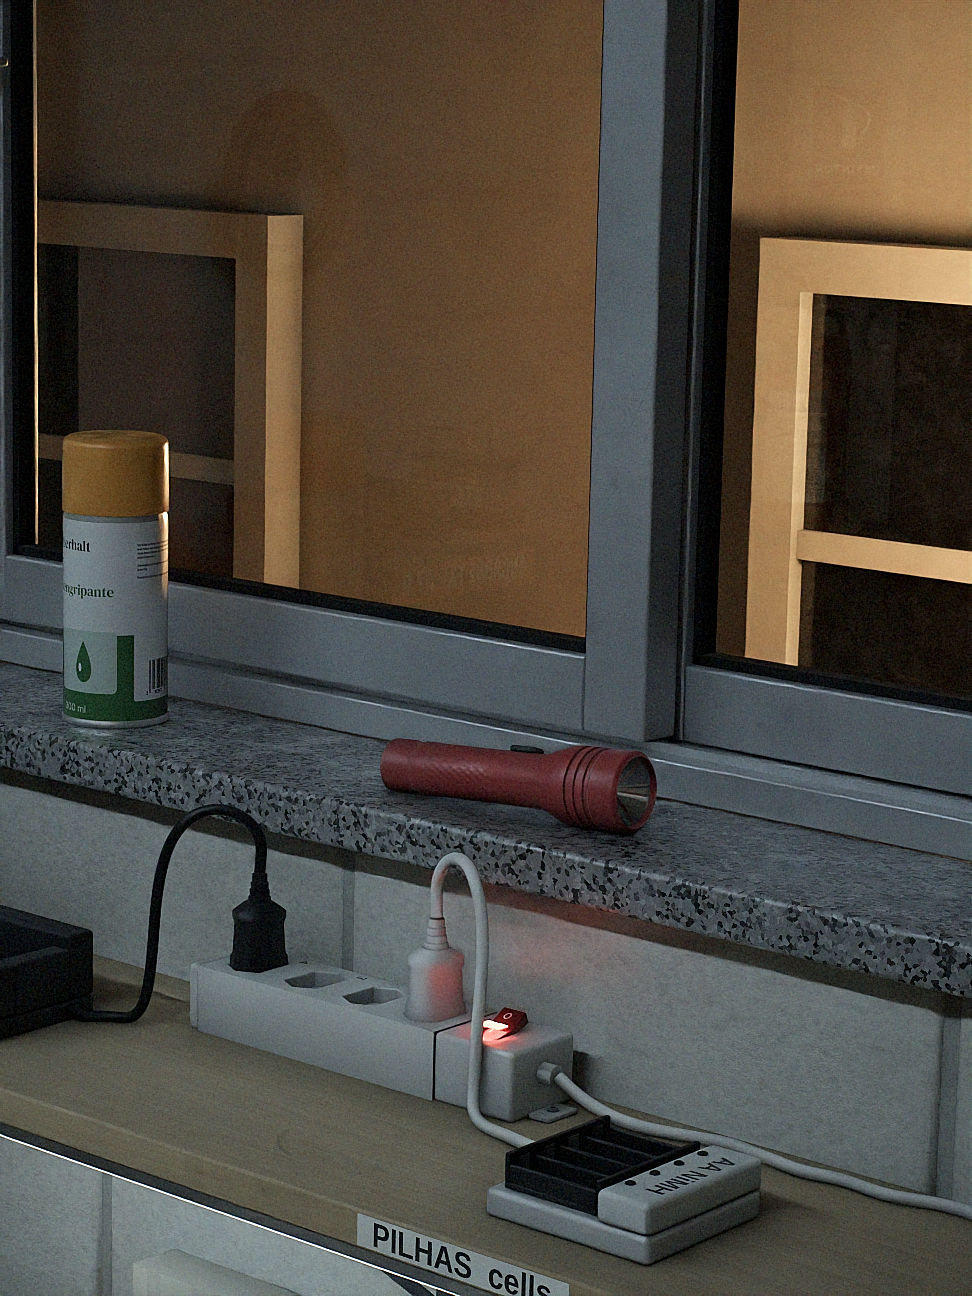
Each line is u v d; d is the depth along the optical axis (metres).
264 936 1.772
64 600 1.938
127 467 1.904
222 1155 1.586
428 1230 1.491
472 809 1.744
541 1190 1.495
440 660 1.882
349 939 1.806
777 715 1.770
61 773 1.907
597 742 1.819
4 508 2.122
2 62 2.044
